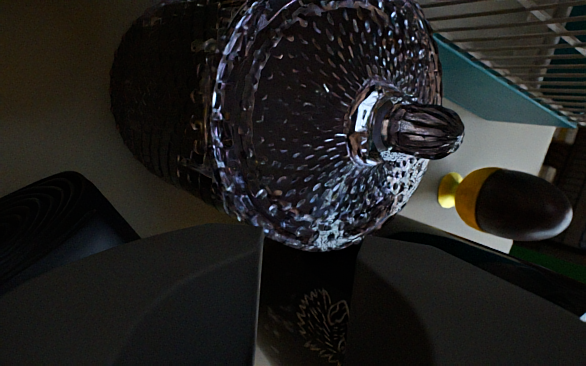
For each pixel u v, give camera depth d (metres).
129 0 0.209
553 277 0.195
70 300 0.056
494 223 0.312
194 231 0.094
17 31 0.191
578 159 1.727
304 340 0.229
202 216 0.250
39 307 0.055
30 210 0.170
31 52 0.195
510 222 0.304
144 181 0.229
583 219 1.674
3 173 0.198
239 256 0.078
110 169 0.219
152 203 0.233
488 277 0.081
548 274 0.197
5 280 0.135
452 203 0.362
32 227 0.160
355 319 0.083
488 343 0.055
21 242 0.157
